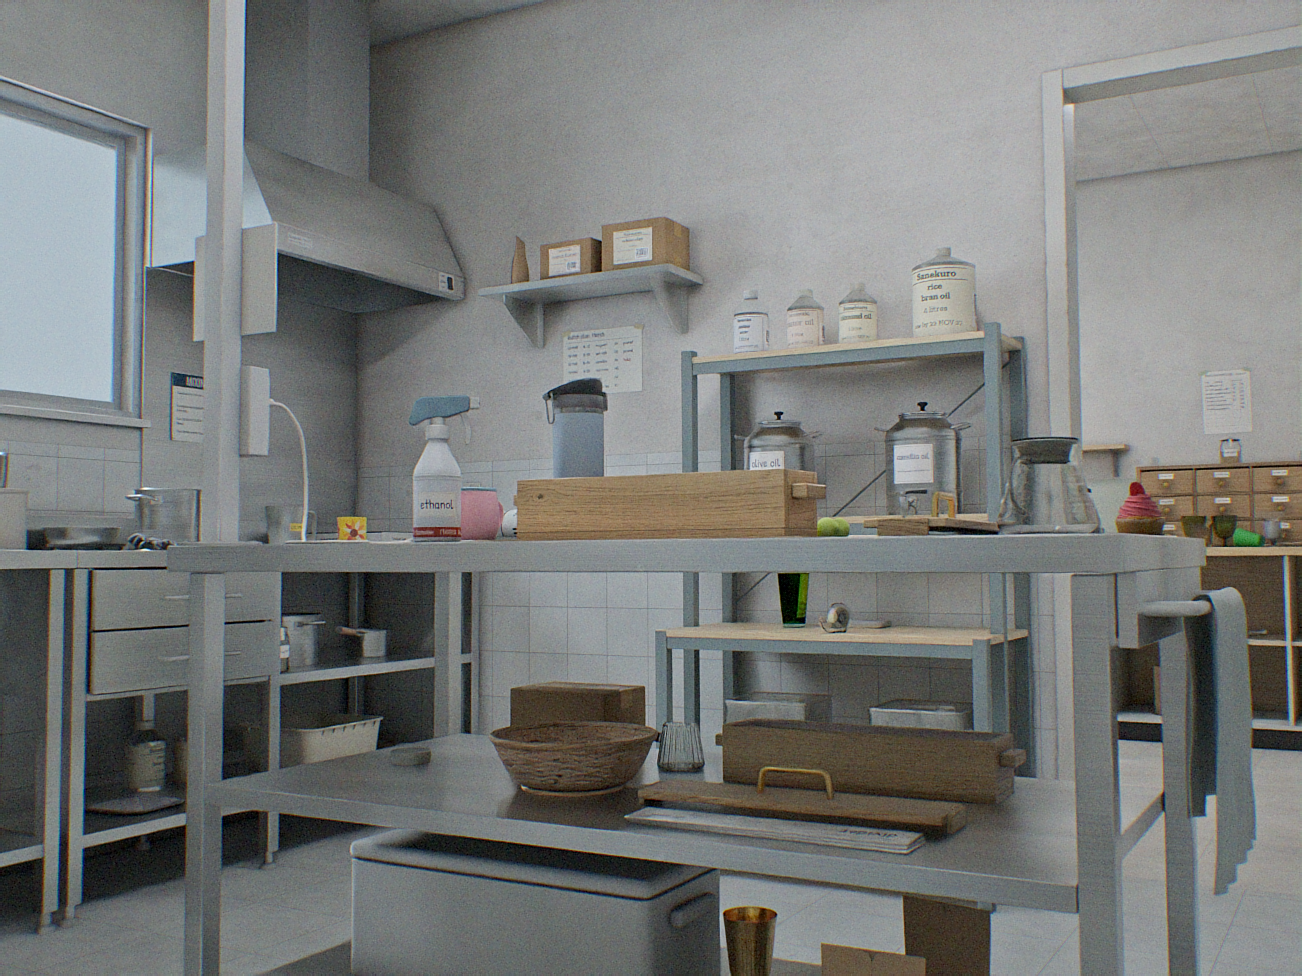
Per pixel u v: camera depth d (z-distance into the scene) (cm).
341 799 182.2
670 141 408.0
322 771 206.0
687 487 166.5
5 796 344.5
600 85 422.0
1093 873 132.0
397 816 177.0
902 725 325.3
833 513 374.9
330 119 411.9
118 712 376.0
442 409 181.3
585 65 425.3
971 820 165.2
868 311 352.6
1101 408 638.9
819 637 326.3
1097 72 343.2
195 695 197.3
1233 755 152.7
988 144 357.9
